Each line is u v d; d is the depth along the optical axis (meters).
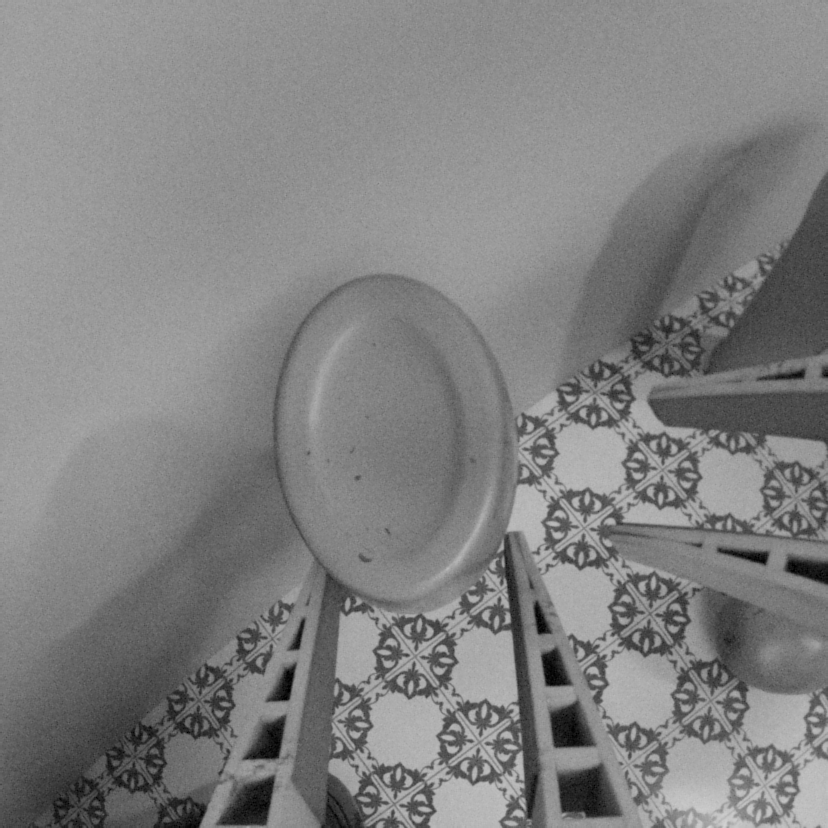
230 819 0.114
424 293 0.092
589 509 0.392
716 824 0.389
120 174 0.098
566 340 0.322
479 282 0.220
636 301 0.320
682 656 0.387
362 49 0.095
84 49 0.066
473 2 0.091
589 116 0.148
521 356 0.310
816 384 0.091
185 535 0.270
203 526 0.273
